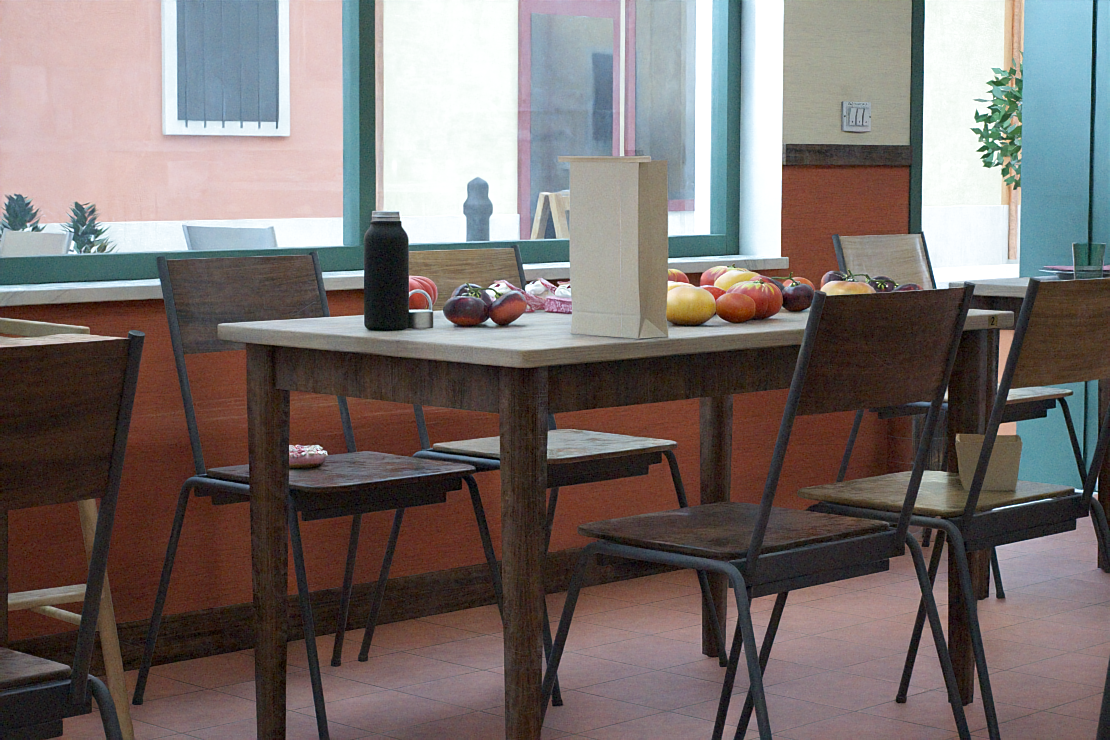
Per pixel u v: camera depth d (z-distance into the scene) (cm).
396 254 380.2
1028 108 739.5
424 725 426.1
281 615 400.6
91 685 261.5
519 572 354.3
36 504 244.4
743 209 619.0
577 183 374.2
